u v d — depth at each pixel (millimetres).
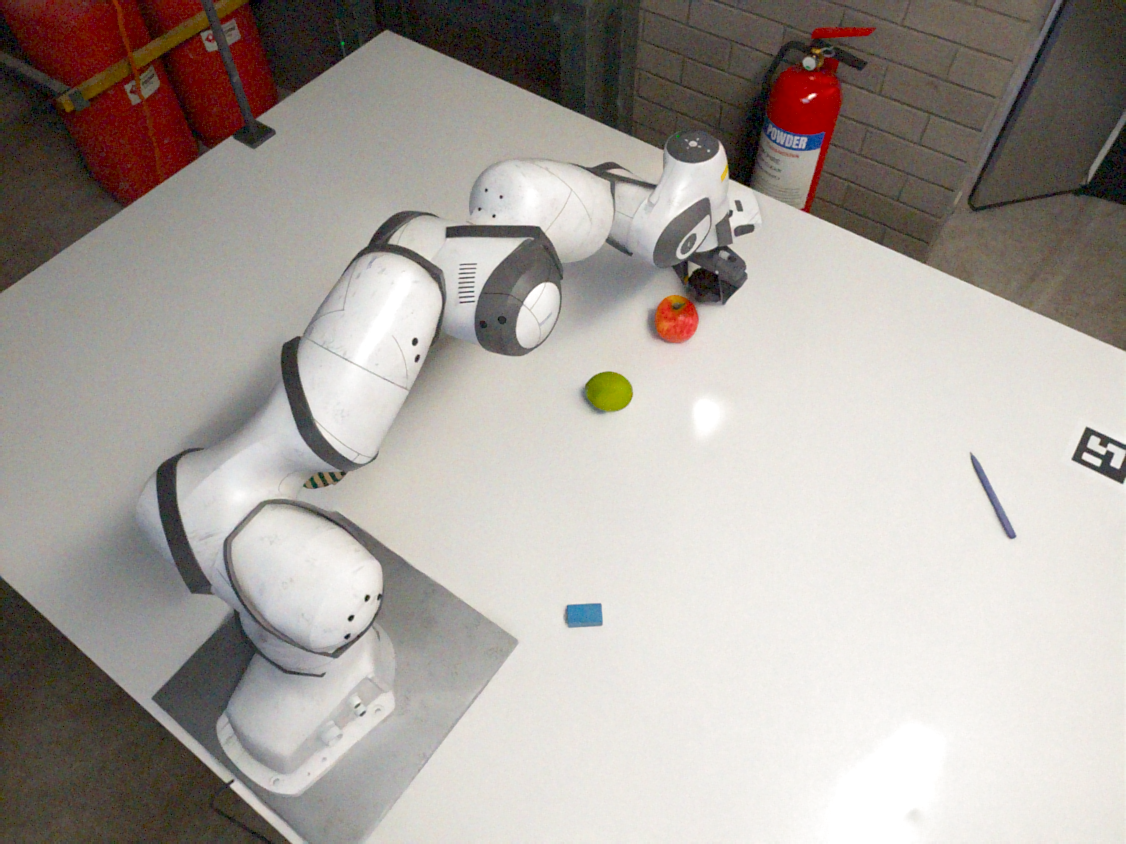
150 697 1080
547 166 904
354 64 1843
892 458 1266
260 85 2739
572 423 1308
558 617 1133
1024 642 1106
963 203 2688
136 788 1740
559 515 1219
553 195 888
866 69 1762
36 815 1714
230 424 1315
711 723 1054
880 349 1383
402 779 1009
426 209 1583
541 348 1392
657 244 1143
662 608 1138
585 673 1090
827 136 1786
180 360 1387
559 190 896
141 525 806
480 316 823
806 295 1451
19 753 1782
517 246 843
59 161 2669
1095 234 2604
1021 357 1370
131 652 1113
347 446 775
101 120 2403
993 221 2641
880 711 1059
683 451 1277
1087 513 1211
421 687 1071
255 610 746
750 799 1004
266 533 760
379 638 1061
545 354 1385
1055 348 1379
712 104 2043
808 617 1129
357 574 756
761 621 1127
